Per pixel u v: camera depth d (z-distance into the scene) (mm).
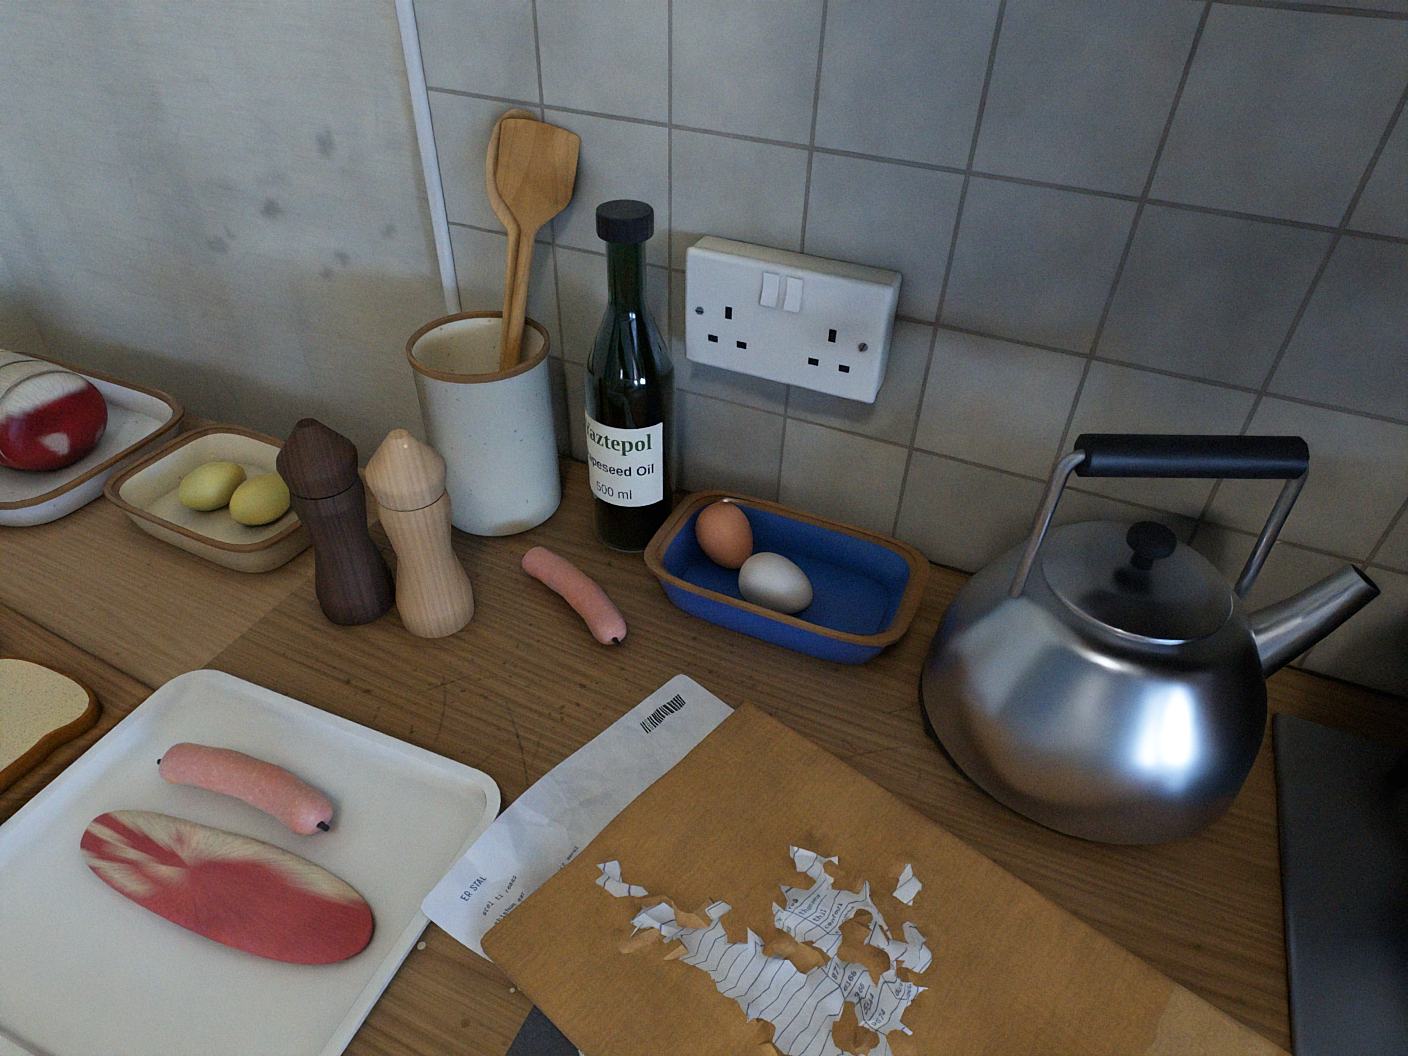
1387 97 443
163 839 508
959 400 632
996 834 534
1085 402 595
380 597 650
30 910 481
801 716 598
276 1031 437
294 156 763
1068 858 523
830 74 543
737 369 652
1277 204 488
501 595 680
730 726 583
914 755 576
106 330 1026
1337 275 495
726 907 483
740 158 596
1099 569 502
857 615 664
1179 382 563
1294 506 578
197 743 567
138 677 674
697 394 723
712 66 569
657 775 557
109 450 887
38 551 780
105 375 943
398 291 803
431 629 639
